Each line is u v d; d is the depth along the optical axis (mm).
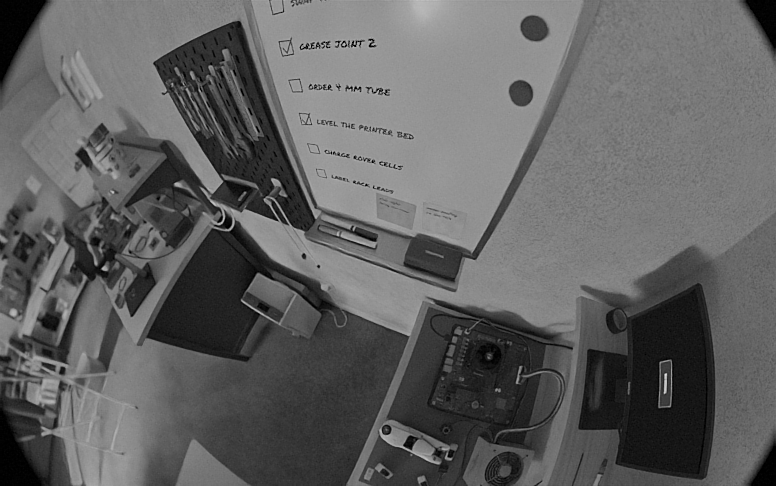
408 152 305
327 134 326
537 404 557
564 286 428
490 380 572
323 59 220
